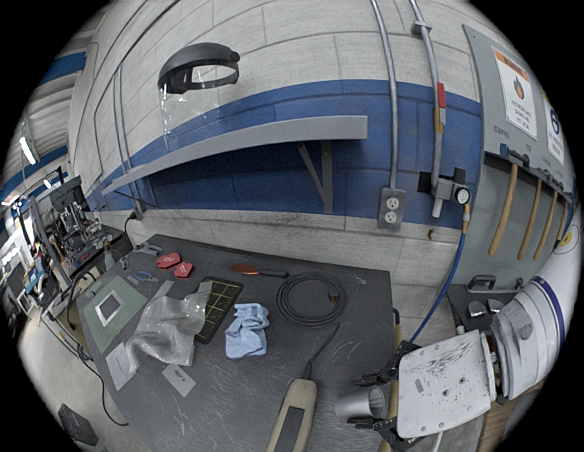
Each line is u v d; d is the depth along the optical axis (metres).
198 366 0.320
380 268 0.579
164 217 0.936
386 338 0.342
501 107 0.129
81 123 1.002
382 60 0.258
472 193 0.324
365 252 0.571
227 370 0.318
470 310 0.323
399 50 0.219
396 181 0.420
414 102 0.289
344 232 0.564
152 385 0.250
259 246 0.740
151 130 0.627
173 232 0.974
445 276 0.477
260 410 0.239
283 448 0.138
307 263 0.626
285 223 0.632
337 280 0.528
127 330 0.380
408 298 0.595
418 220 0.444
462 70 0.156
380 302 0.437
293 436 0.157
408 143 0.355
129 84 0.500
